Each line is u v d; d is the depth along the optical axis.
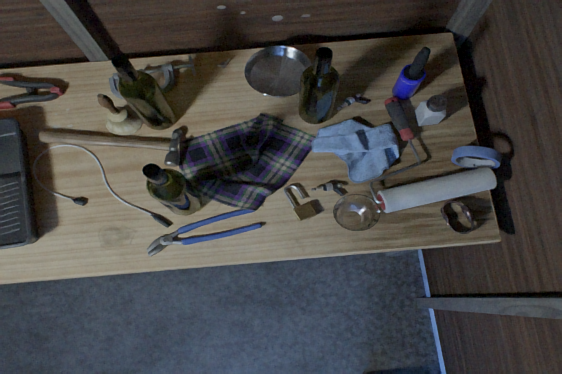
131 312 1.909
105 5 1.069
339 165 1.145
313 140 1.151
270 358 1.860
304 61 1.182
